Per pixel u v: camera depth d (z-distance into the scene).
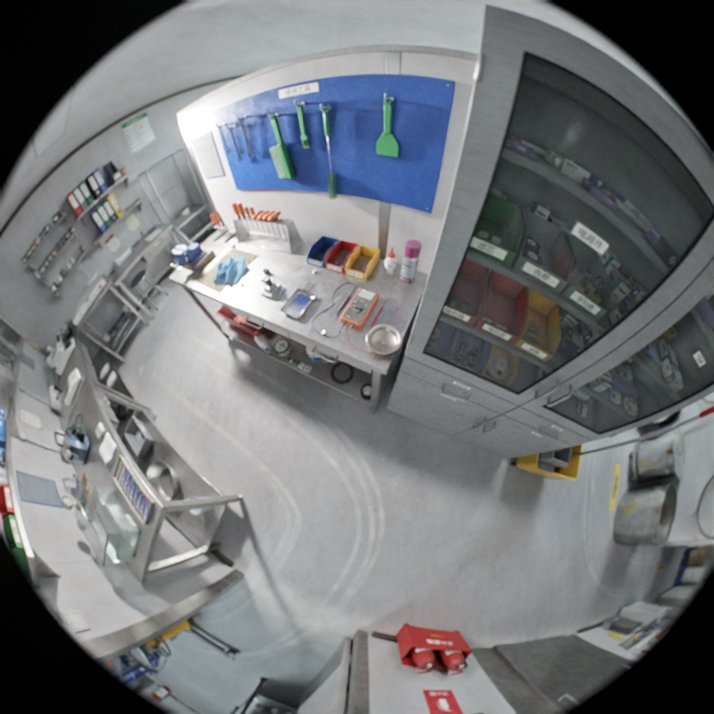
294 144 0.628
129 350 1.803
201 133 0.588
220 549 1.082
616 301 0.332
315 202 0.899
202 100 0.393
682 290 0.113
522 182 0.460
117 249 1.422
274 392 1.637
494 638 0.686
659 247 0.126
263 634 0.752
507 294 0.629
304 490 1.340
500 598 0.897
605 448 0.772
